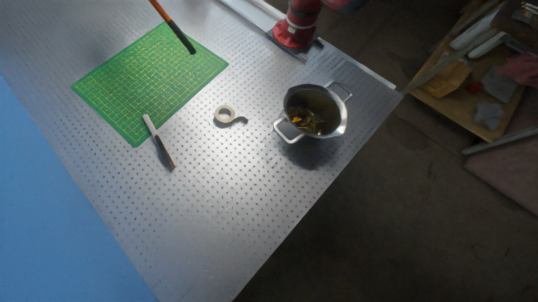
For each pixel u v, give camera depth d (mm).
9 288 258
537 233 1580
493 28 1289
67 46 1047
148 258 685
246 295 1395
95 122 880
